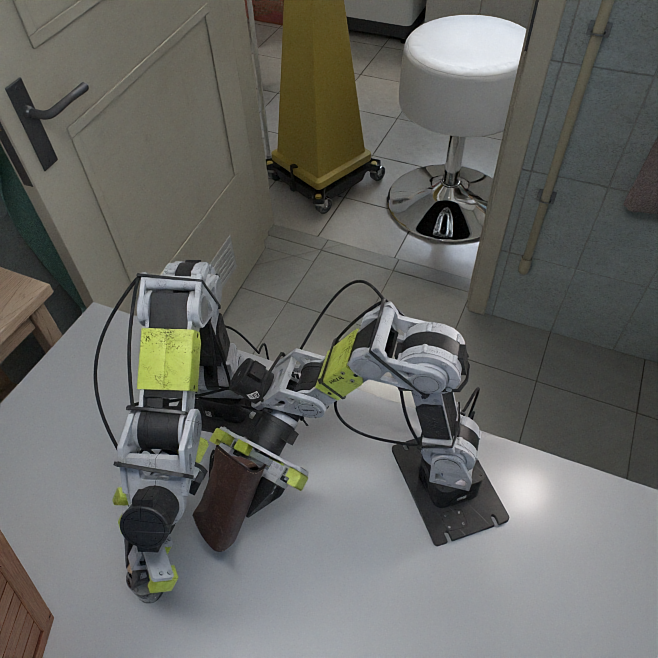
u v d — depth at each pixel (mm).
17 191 1625
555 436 1836
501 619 867
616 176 1593
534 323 2092
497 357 2031
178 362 745
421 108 2054
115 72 1331
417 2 3338
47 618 863
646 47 1355
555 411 1891
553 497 979
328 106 2282
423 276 2283
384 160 2759
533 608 875
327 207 2512
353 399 1109
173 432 726
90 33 1235
